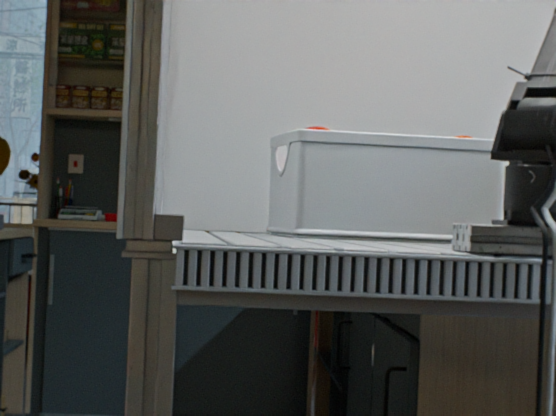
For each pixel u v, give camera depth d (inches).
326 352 213.64
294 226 77.67
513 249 54.90
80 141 228.41
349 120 94.02
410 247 63.32
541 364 52.03
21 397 213.00
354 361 144.35
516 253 54.91
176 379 214.21
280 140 81.97
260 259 52.47
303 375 215.46
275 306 54.08
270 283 52.49
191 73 93.21
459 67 94.62
